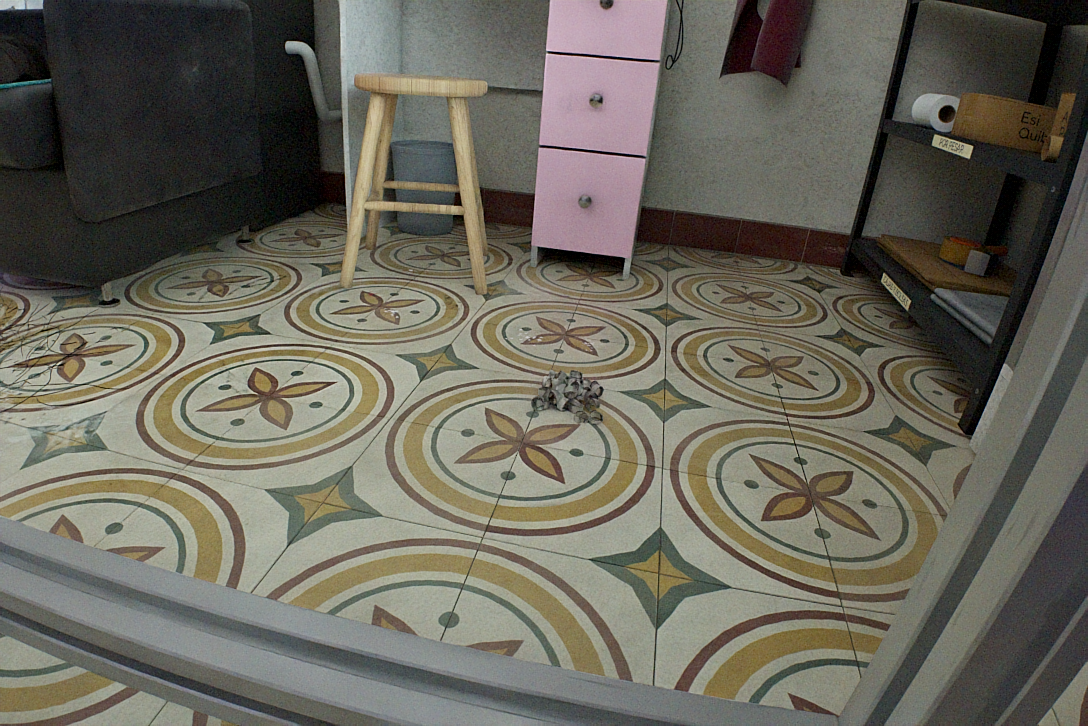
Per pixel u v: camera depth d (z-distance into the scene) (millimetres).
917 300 1256
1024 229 1554
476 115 1856
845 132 1659
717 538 721
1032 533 172
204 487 731
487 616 596
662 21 1291
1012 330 890
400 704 276
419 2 1712
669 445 893
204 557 630
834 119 1651
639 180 1445
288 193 1816
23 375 925
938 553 225
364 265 1523
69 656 315
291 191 1830
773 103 1670
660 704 285
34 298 1204
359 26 1513
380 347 1114
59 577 330
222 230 1463
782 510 775
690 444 899
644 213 1869
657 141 1780
